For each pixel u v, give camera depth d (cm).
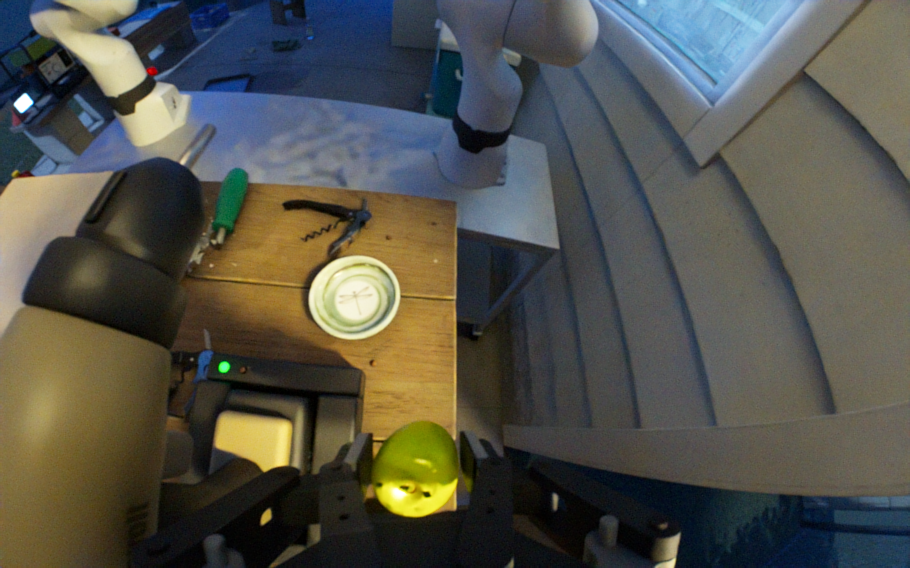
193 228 8.9
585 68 67.1
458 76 99.5
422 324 31.5
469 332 124.7
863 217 15.7
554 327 79.0
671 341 40.6
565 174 79.0
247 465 15.0
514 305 111.7
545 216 61.9
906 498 55.4
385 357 29.0
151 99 43.0
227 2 221.7
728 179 31.7
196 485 10.4
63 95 83.1
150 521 5.1
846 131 16.3
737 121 28.5
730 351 30.2
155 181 7.3
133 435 5.2
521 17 30.8
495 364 120.8
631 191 52.2
